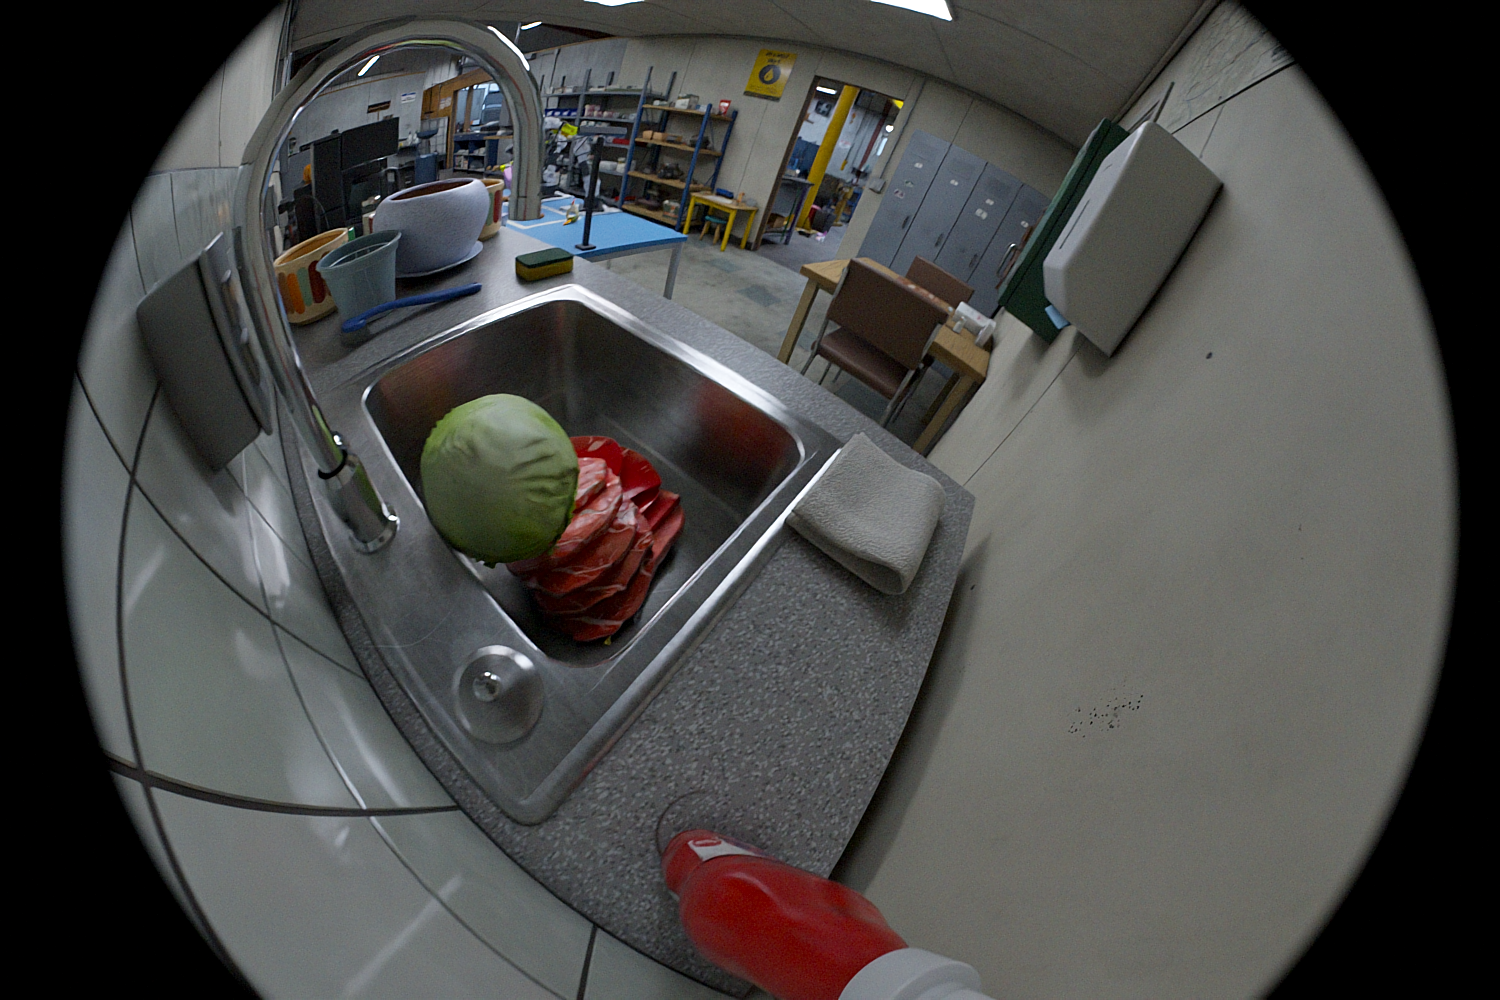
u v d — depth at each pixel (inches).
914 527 14.86
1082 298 14.20
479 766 7.01
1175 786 3.19
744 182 128.71
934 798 9.65
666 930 6.01
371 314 13.28
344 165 13.53
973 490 28.46
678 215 134.55
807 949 2.39
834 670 11.87
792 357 96.04
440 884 2.99
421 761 6.72
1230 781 2.14
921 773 11.31
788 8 49.98
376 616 7.90
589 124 122.01
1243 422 4.97
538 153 6.49
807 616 12.78
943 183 84.15
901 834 9.49
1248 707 2.58
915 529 14.78
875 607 13.78
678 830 7.84
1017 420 27.06
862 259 78.01
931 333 49.96
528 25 106.46
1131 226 10.29
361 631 7.53
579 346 22.56
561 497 12.23
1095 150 15.08
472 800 6.50
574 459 12.93
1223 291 6.18
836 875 10.15
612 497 16.84
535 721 8.18
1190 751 3.35
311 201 15.84
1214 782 2.45
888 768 13.45
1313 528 2.25
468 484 9.51
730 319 99.94
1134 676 5.91
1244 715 2.58
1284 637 2.37
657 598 18.60
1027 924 3.63
